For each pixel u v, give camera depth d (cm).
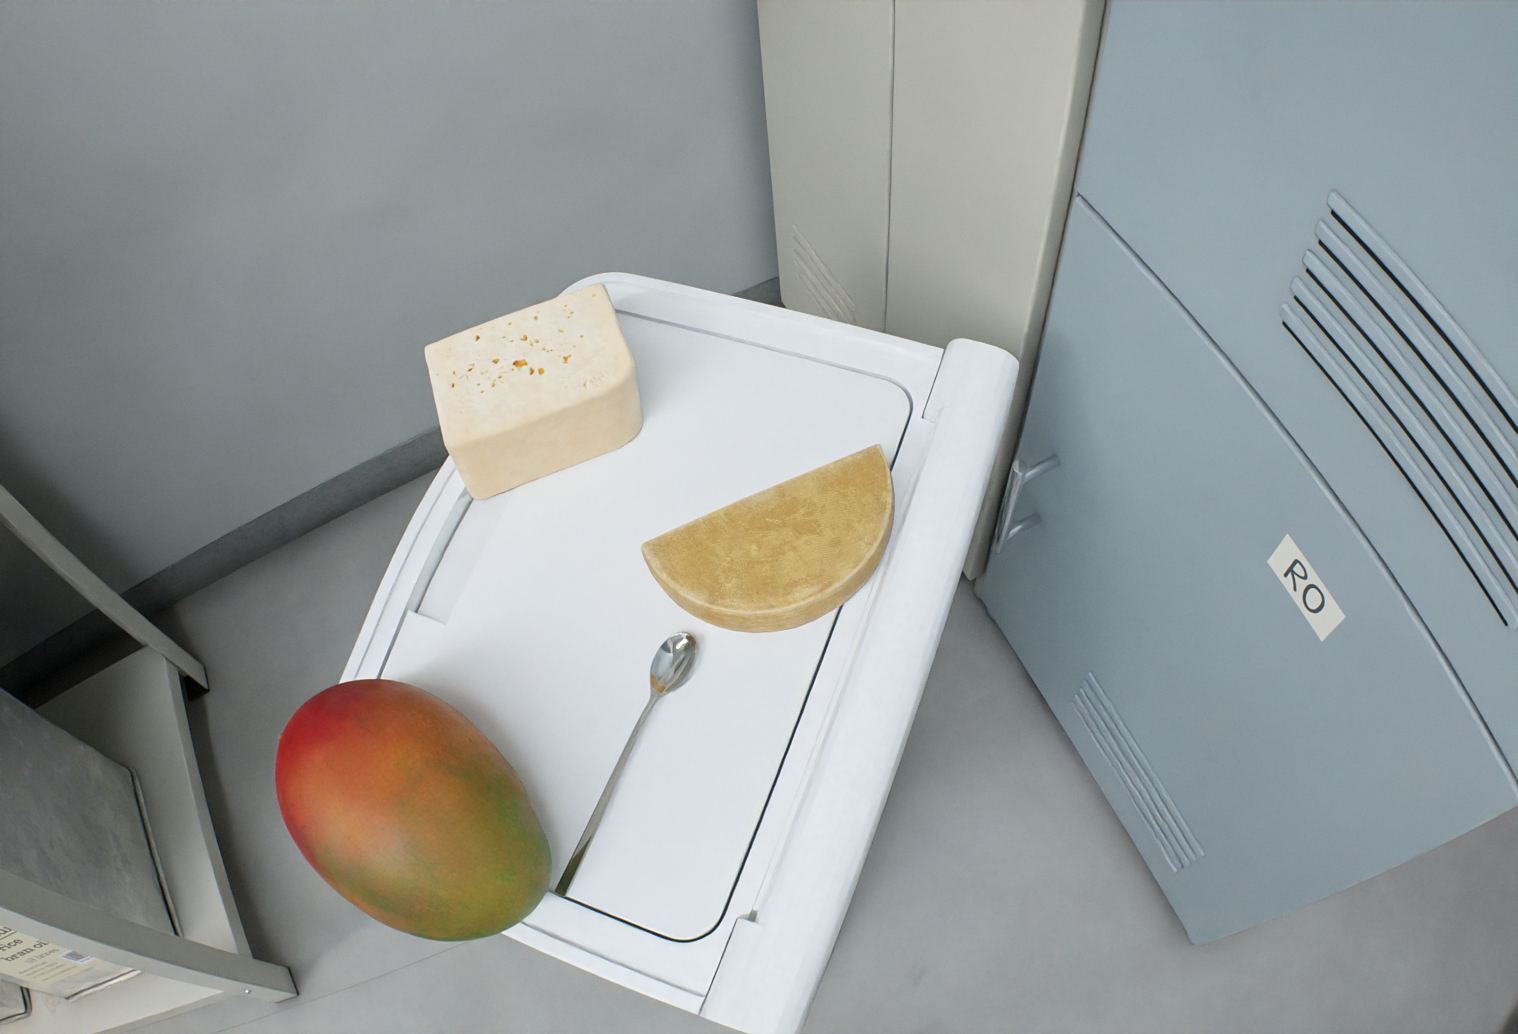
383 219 93.3
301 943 97.7
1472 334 33.8
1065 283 64.9
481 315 111.0
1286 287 44.7
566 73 90.3
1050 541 85.4
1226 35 39.5
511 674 53.1
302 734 41.9
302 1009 93.8
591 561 56.2
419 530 57.4
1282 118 39.1
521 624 54.5
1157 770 82.8
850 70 79.2
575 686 52.7
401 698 44.2
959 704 109.6
